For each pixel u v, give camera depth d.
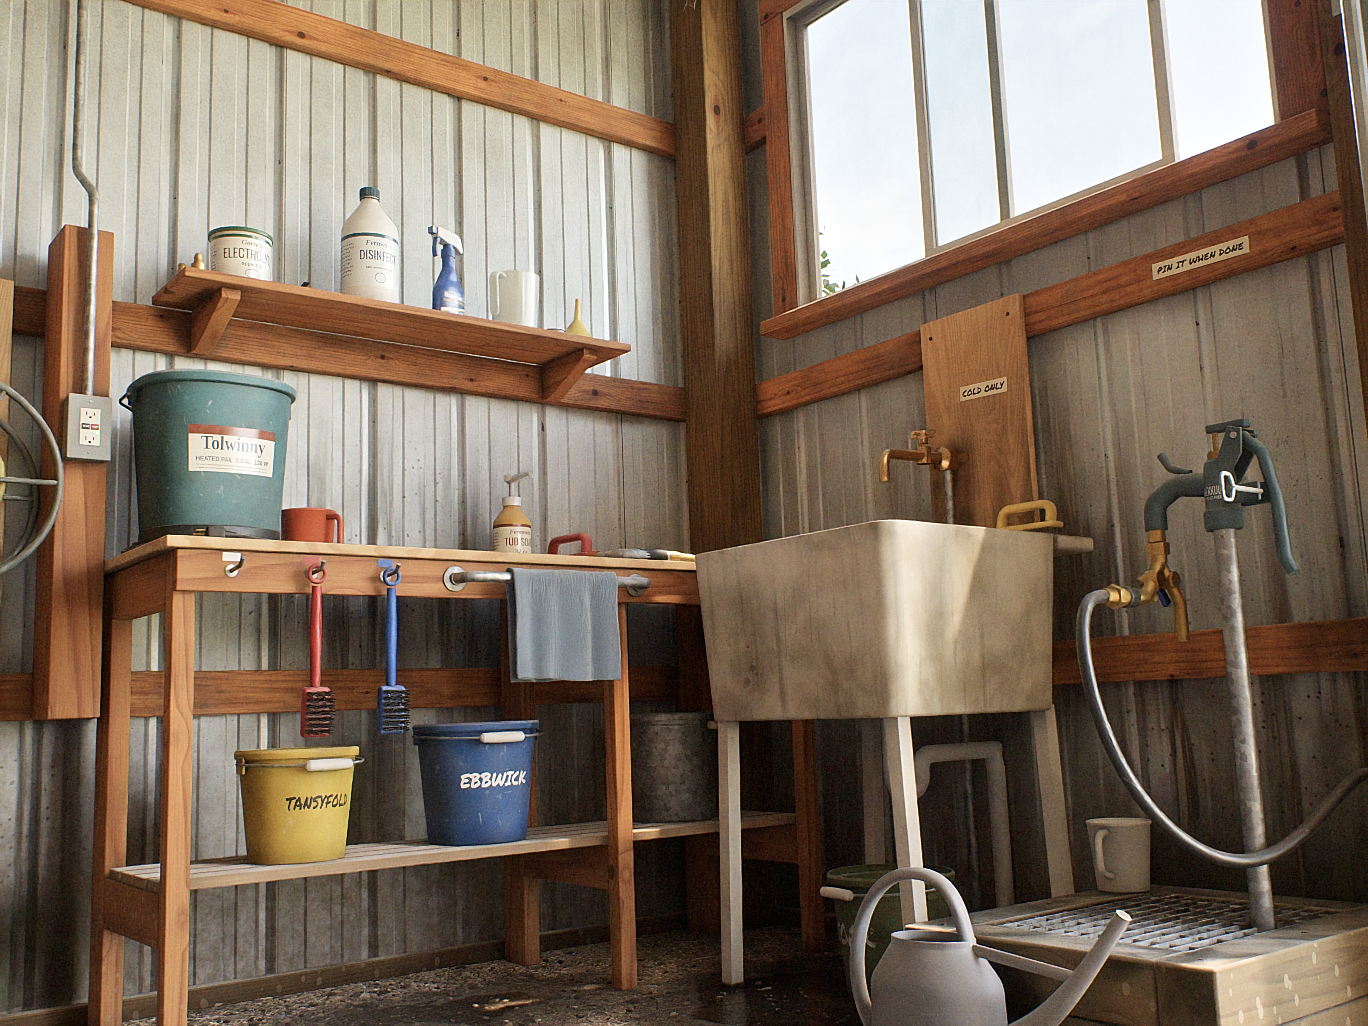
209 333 2.671
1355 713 2.252
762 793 3.324
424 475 3.063
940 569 2.331
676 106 3.641
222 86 2.892
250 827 2.331
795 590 2.436
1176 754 2.519
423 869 2.928
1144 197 2.571
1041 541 2.516
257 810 2.319
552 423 3.306
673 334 3.617
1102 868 2.333
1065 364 2.774
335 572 2.315
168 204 2.801
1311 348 2.354
